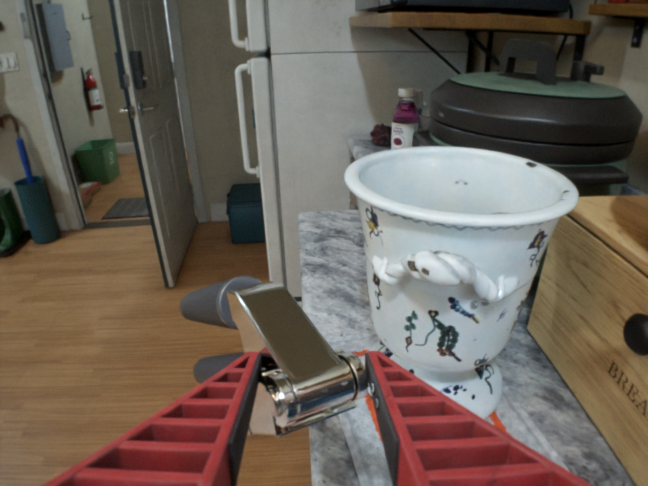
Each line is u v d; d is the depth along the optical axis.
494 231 0.300
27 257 2.675
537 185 0.394
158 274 2.462
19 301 2.228
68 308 2.170
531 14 1.055
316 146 1.538
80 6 3.880
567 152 0.512
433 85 1.464
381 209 0.331
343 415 0.442
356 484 0.376
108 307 2.178
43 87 2.554
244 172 2.946
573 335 0.452
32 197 2.685
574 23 0.786
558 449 0.396
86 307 2.178
